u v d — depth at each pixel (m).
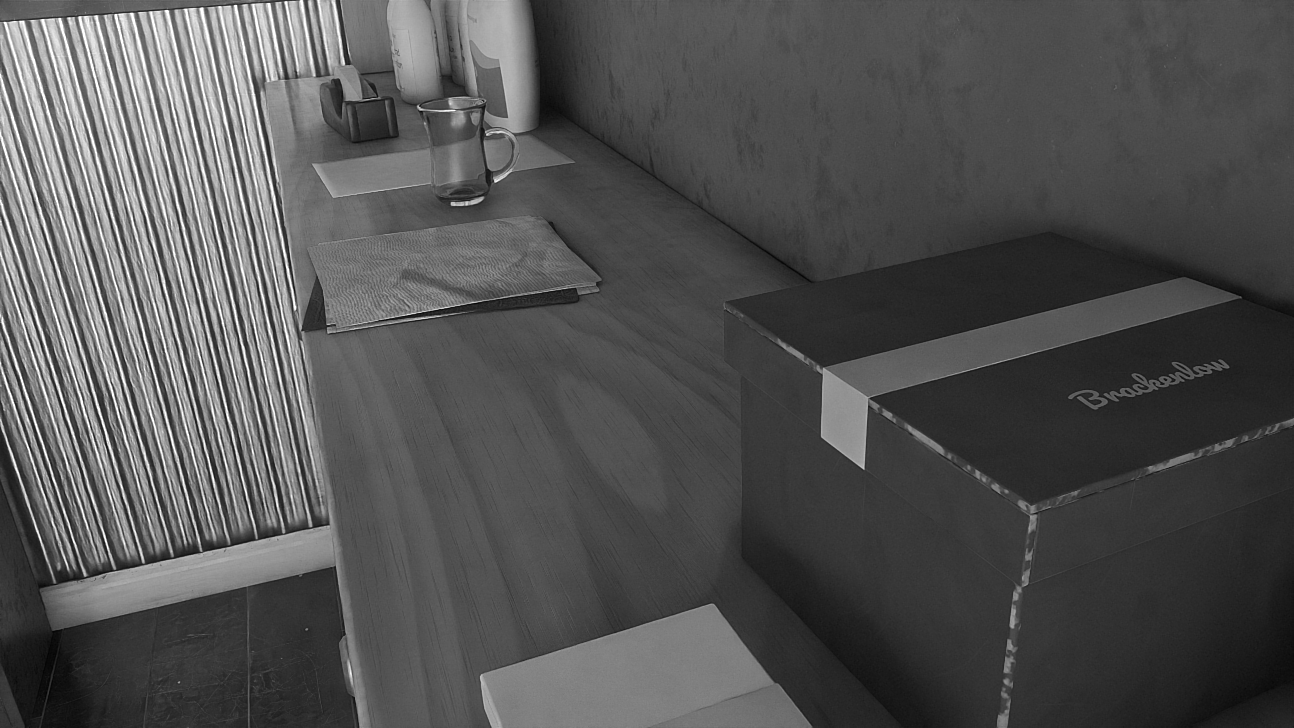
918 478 0.298
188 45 1.590
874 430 0.314
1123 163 0.435
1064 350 0.337
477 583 0.425
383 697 0.368
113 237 1.646
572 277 0.736
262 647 1.776
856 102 0.626
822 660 0.375
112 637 1.818
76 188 1.604
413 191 0.980
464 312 0.694
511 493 0.487
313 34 1.633
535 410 0.563
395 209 0.927
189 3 1.539
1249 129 0.376
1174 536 0.295
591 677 0.311
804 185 0.709
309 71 1.650
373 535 0.460
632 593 0.415
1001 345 0.342
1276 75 0.362
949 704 0.316
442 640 0.394
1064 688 0.300
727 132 0.815
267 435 1.856
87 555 1.835
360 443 0.537
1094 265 0.406
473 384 0.595
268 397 1.844
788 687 0.364
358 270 0.769
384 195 0.971
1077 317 0.360
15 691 1.596
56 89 1.554
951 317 0.366
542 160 1.065
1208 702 0.338
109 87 1.565
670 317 0.673
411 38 1.330
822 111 0.667
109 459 1.777
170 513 1.858
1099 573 0.287
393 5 1.416
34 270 1.635
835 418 0.332
